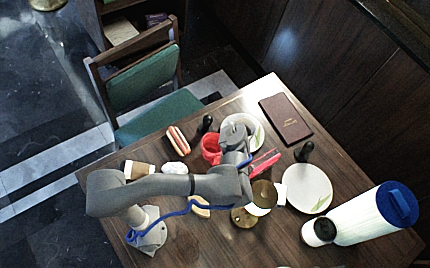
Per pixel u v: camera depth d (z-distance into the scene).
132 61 2.198
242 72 2.307
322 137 1.227
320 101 1.894
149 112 1.478
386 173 1.724
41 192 1.678
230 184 0.586
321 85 1.826
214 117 1.195
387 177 1.731
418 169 1.533
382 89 1.502
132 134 1.405
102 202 0.511
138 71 1.206
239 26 2.221
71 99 1.979
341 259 1.008
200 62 2.291
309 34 1.723
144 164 1.008
